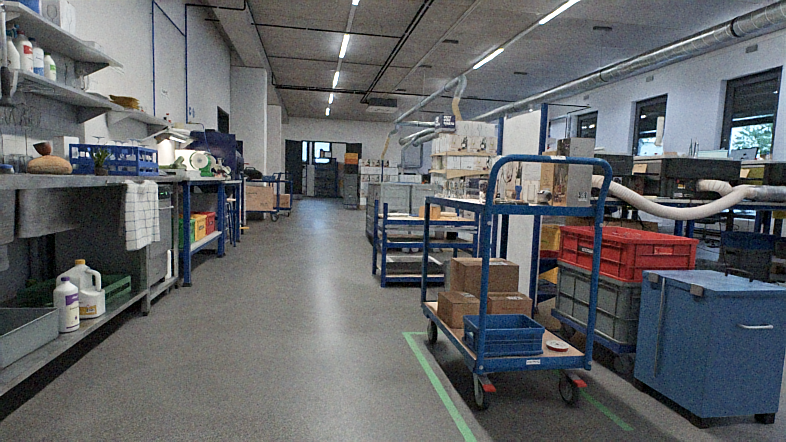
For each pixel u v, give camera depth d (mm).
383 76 10931
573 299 2487
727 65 7807
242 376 2013
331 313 3004
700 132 8325
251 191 8910
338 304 3225
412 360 2260
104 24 3610
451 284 2535
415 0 6298
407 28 6996
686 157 4104
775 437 1660
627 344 2116
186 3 5789
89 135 3398
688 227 4030
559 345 1882
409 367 2173
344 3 6486
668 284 1851
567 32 7379
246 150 9336
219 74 8096
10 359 1646
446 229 3794
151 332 2529
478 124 6145
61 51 2927
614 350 2134
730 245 4786
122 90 3974
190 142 5734
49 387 1850
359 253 5501
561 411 1798
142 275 2781
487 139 5836
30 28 2470
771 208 4152
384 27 7442
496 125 15064
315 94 13576
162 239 3104
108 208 2796
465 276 2335
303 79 11570
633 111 10185
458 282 2420
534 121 2771
